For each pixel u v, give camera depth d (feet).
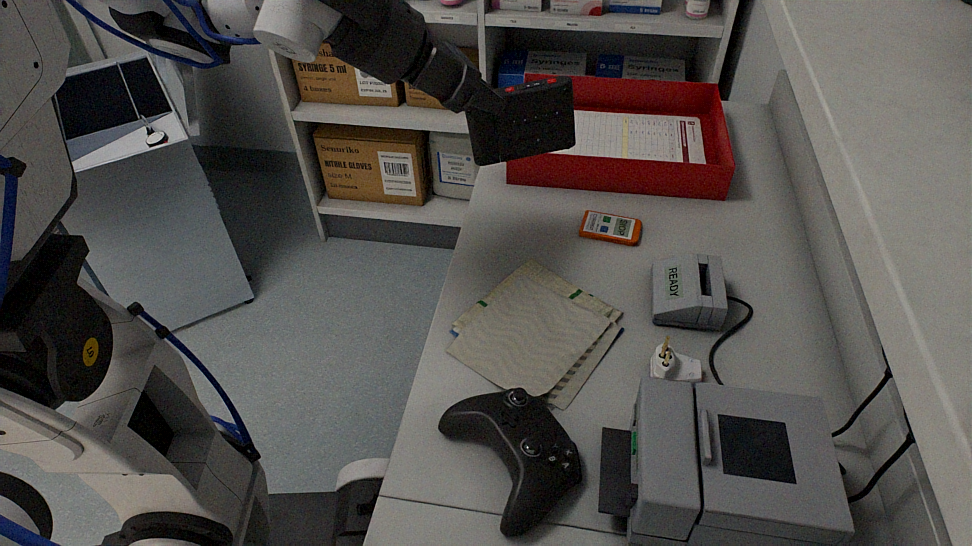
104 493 2.518
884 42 1.074
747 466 1.792
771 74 4.089
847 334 2.444
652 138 3.586
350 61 2.221
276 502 4.448
